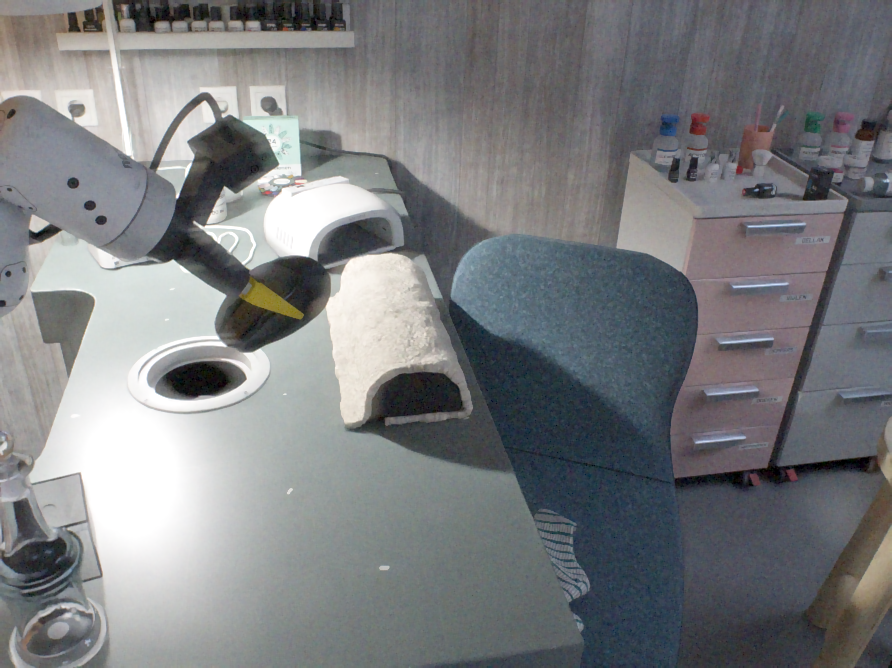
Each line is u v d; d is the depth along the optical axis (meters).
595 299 1.305
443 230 2.121
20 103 0.555
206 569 0.822
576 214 2.172
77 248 1.463
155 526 0.871
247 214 1.625
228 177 0.653
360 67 1.870
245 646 0.743
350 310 1.183
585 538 1.260
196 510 0.895
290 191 1.452
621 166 2.125
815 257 1.834
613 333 1.315
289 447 0.995
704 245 1.760
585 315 1.319
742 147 2.001
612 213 2.191
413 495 0.929
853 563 1.652
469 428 1.041
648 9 1.928
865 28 2.057
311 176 1.827
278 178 1.756
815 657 1.715
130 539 0.853
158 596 0.789
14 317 2.015
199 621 0.766
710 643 1.739
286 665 0.728
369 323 1.112
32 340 2.056
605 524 1.286
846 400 2.049
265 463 0.968
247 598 0.792
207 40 1.676
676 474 2.102
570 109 2.019
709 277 1.805
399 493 0.931
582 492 1.338
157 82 1.802
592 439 1.376
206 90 1.822
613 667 1.065
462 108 1.965
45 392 2.137
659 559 1.232
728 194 1.847
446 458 0.988
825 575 1.918
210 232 1.530
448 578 0.823
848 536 2.035
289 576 0.818
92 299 1.321
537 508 1.313
